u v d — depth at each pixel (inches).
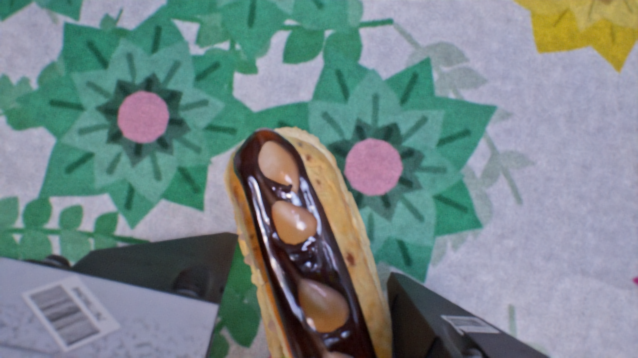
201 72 7.70
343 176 7.71
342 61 7.77
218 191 7.65
